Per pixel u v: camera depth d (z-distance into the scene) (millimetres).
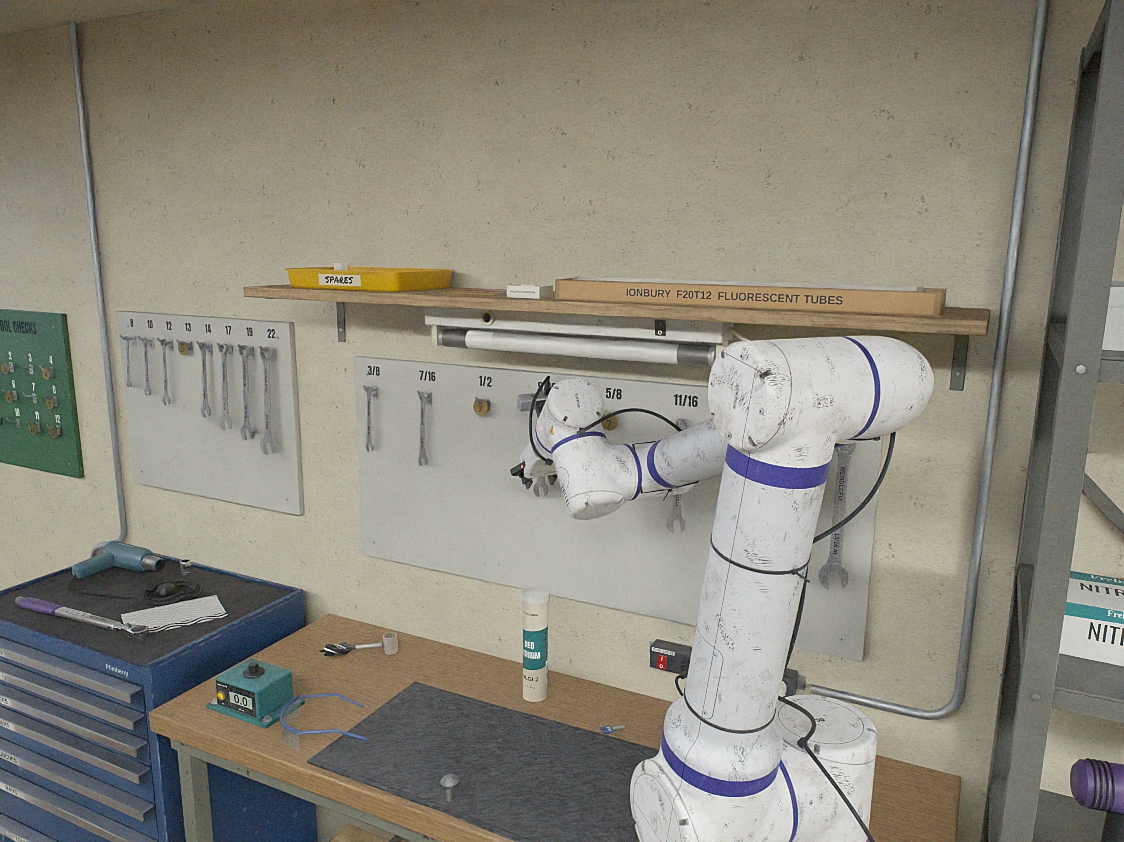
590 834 1414
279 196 2074
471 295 1622
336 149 1972
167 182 2235
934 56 1399
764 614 1000
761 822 1124
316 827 2369
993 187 1396
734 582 998
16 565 2879
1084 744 1487
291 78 1993
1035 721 1064
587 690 1875
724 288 1396
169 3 2078
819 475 947
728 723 1061
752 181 1566
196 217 2211
